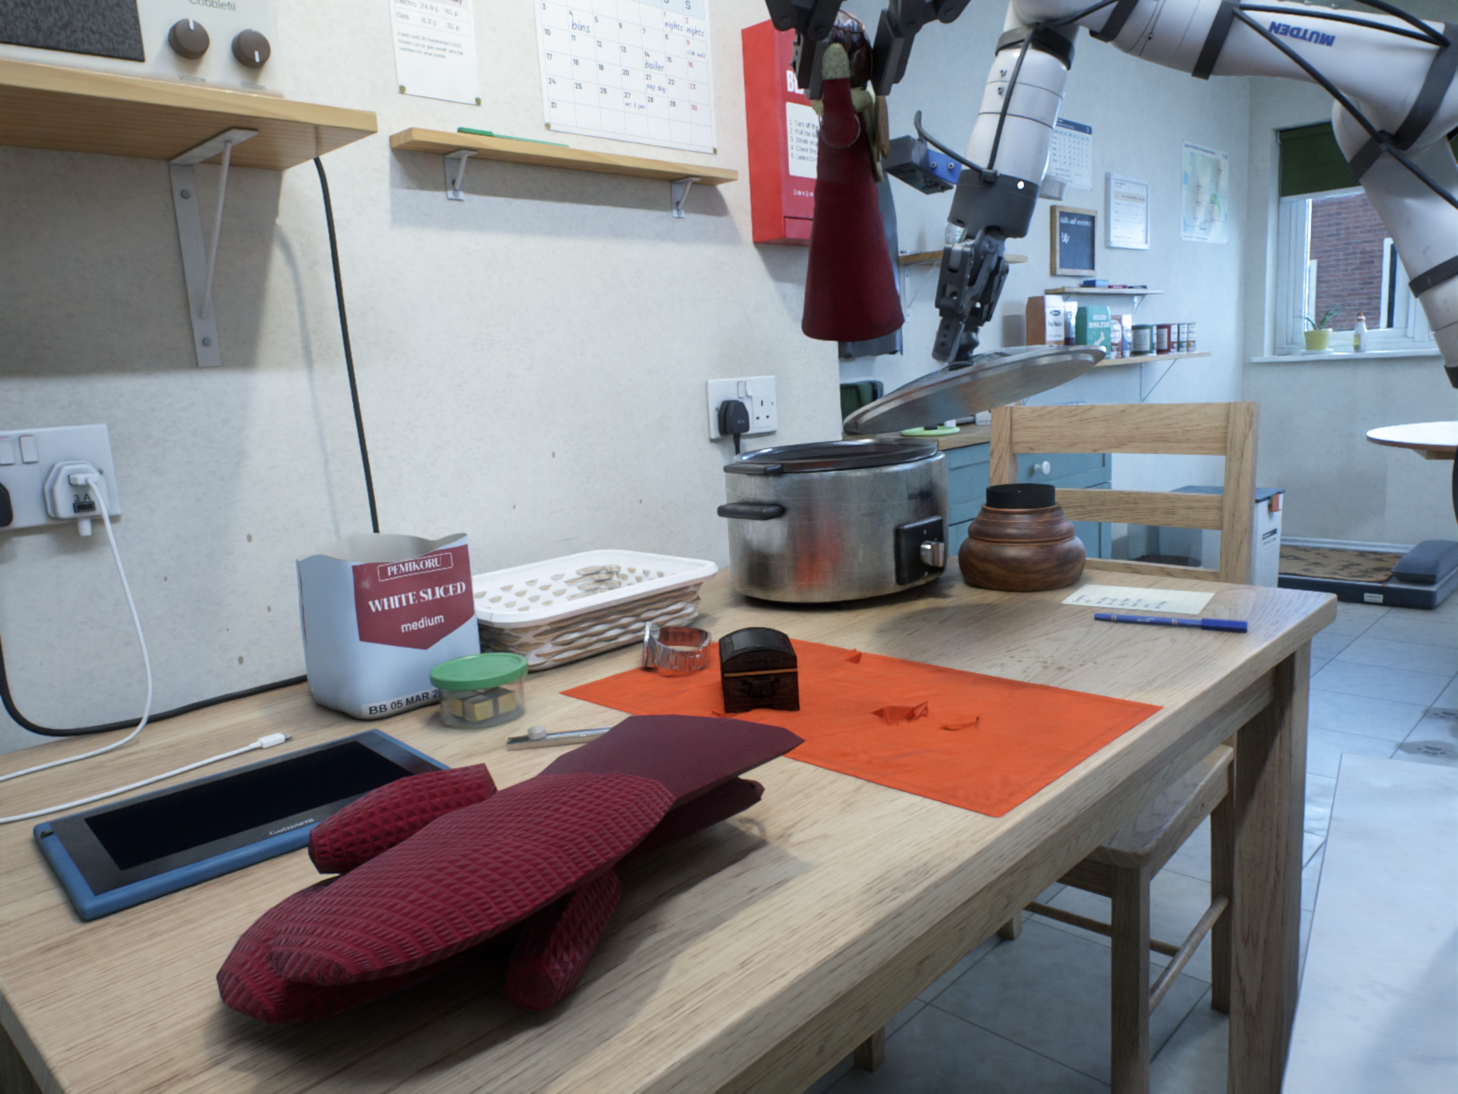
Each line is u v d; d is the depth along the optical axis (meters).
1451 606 3.860
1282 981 1.200
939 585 1.321
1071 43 0.931
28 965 0.550
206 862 0.634
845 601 1.224
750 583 1.248
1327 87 0.828
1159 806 1.323
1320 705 2.921
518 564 1.292
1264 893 1.197
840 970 0.526
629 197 1.374
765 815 0.680
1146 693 0.871
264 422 1.055
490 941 0.505
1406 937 0.831
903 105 2.732
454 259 1.195
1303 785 1.193
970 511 2.358
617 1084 0.431
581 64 1.300
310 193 1.071
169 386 0.989
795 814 0.678
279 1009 0.458
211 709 0.979
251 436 1.047
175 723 0.943
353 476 1.128
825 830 0.653
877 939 0.548
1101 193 3.594
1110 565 1.620
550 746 0.828
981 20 2.968
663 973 0.509
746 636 0.911
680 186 1.433
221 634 1.041
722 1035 0.464
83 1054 0.472
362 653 0.902
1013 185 0.921
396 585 0.916
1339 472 4.549
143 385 0.973
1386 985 0.772
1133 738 0.777
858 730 0.822
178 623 1.011
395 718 0.921
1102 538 2.871
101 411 0.949
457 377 1.210
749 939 0.534
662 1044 0.455
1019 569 1.243
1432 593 3.799
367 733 0.851
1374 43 0.838
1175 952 1.438
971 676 0.942
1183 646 0.998
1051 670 0.948
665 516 1.465
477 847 0.468
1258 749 1.175
